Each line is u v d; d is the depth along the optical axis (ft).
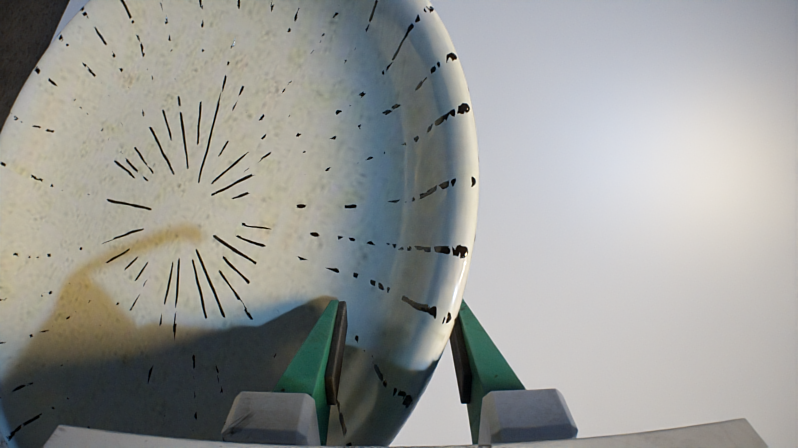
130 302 0.551
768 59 0.917
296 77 0.537
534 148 0.958
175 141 0.585
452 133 0.379
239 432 0.238
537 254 0.967
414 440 1.000
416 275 0.385
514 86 0.955
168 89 0.607
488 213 0.969
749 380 0.951
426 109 0.411
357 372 0.403
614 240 0.957
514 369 0.981
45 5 1.656
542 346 0.975
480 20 0.952
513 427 0.238
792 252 0.932
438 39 0.399
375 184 0.464
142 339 0.532
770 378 0.947
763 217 0.934
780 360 0.944
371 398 0.363
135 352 0.530
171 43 0.611
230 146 0.553
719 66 0.925
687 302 0.953
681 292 0.953
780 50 0.913
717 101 0.929
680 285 0.952
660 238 0.951
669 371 0.961
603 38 0.939
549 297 0.970
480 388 0.293
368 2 0.463
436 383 0.991
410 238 0.413
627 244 0.955
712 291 0.948
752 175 0.932
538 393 0.262
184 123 0.587
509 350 0.979
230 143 0.554
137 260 0.562
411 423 0.999
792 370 0.943
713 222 0.942
